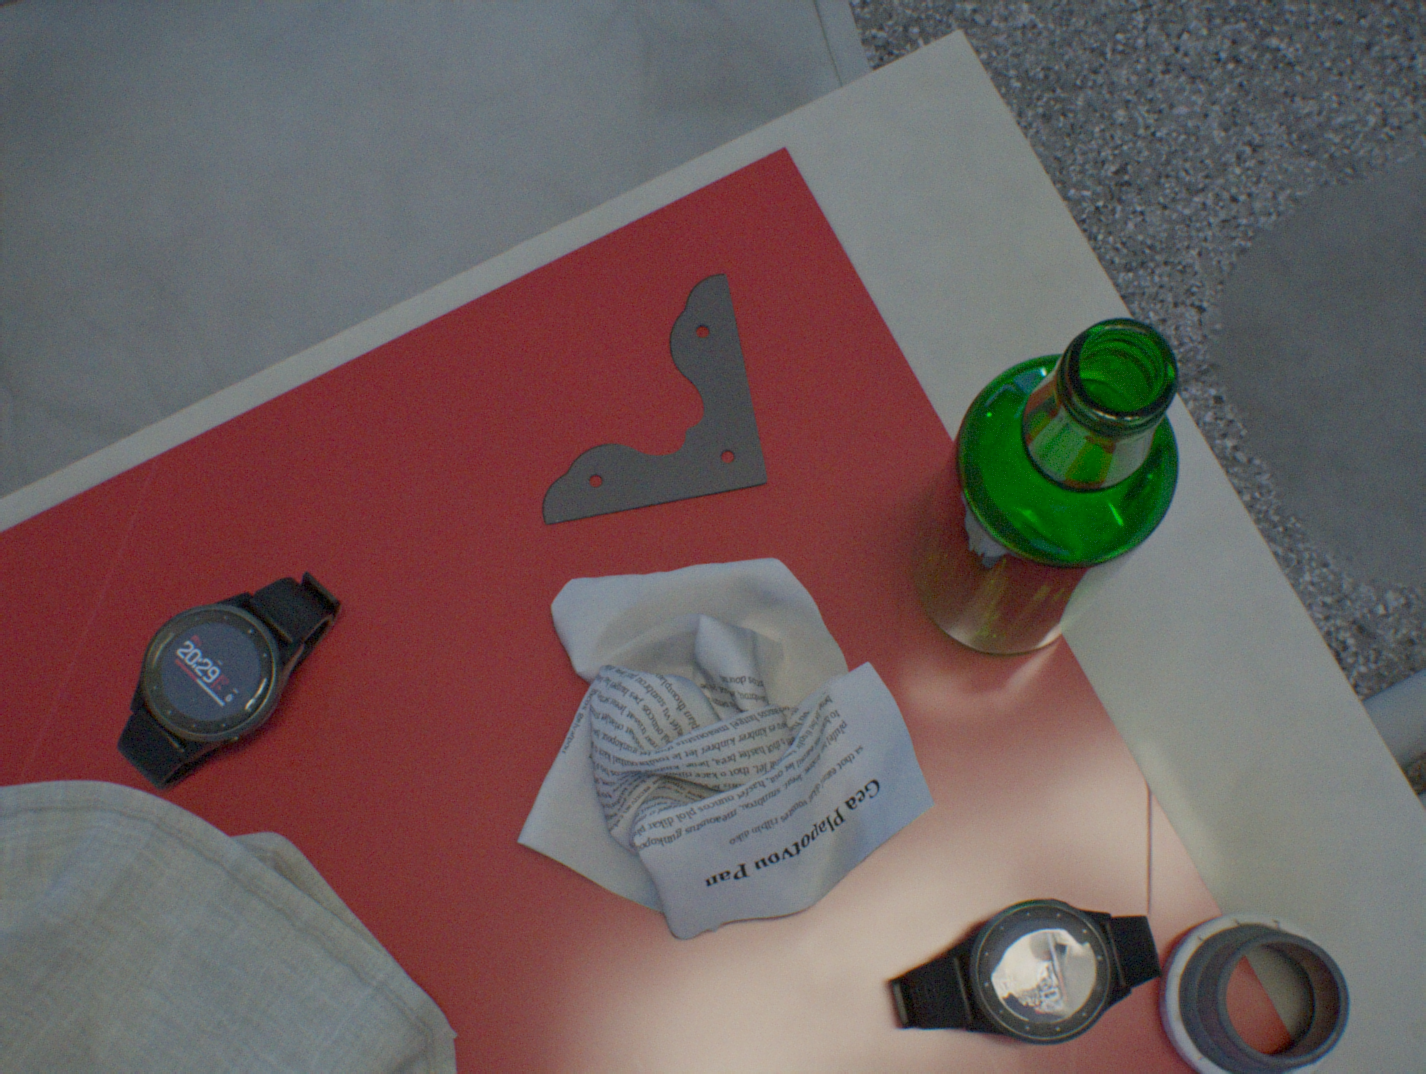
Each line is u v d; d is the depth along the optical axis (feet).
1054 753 2.296
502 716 2.308
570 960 2.254
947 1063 2.229
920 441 2.369
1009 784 2.289
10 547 2.351
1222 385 4.841
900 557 2.342
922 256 2.421
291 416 2.380
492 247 4.085
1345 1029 2.239
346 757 2.300
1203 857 2.277
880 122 2.455
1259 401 4.832
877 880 2.269
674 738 2.173
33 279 4.222
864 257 2.421
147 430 2.384
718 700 2.244
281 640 2.218
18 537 2.354
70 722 2.310
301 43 4.163
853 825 2.180
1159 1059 2.228
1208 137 4.966
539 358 2.393
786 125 2.455
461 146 4.085
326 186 4.075
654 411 2.379
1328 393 4.835
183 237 4.110
